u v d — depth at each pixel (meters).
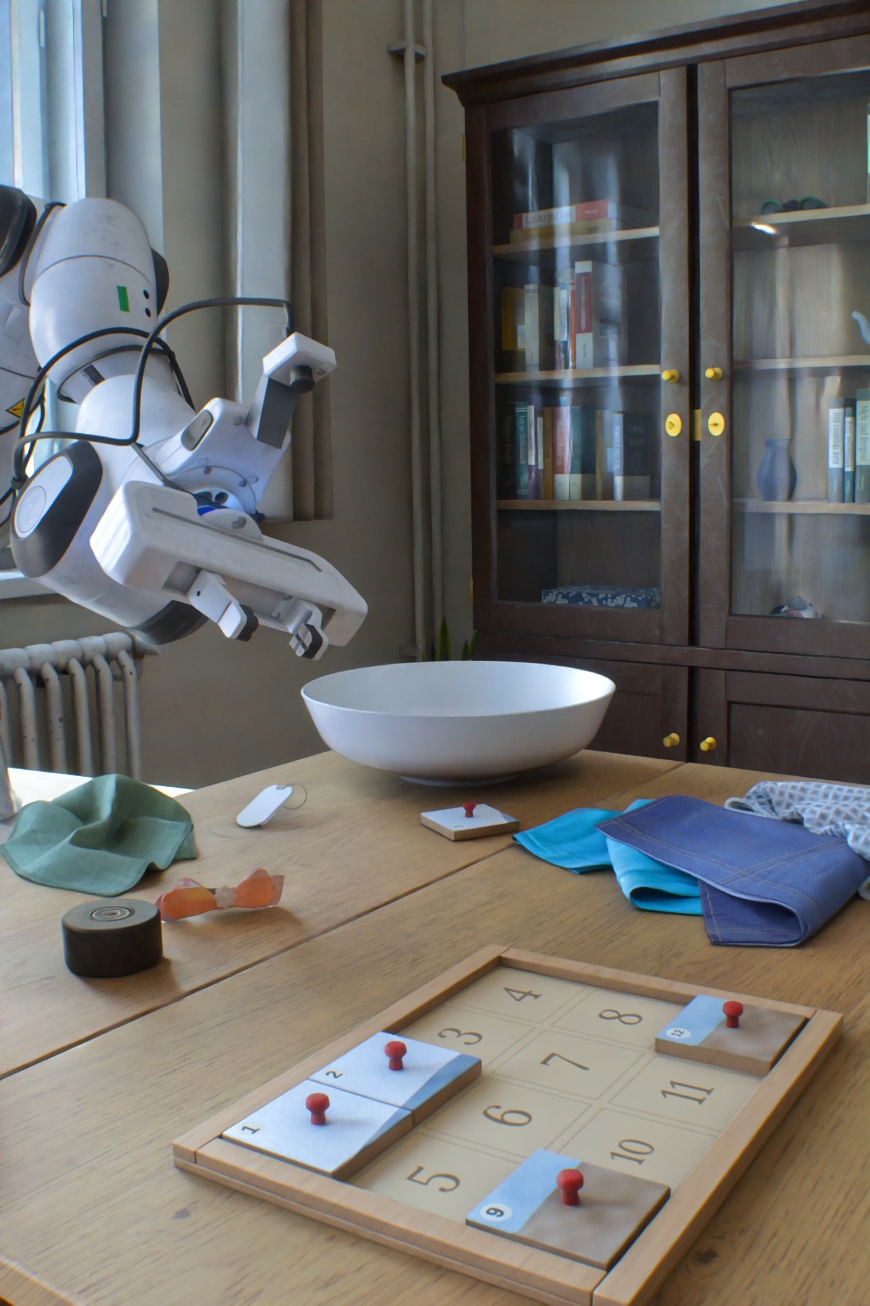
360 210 3.106
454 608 3.457
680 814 0.992
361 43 3.057
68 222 1.103
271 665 2.972
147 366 1.081
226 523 0.872
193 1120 0.580
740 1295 0.445
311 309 2.711
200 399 2.725
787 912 0.827
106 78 2.639
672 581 2.660
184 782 2.770
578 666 2.818
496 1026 0.666
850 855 0.875
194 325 2.692
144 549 0.780
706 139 2.481
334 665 3.157
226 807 1.129
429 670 1.374
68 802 1.057
